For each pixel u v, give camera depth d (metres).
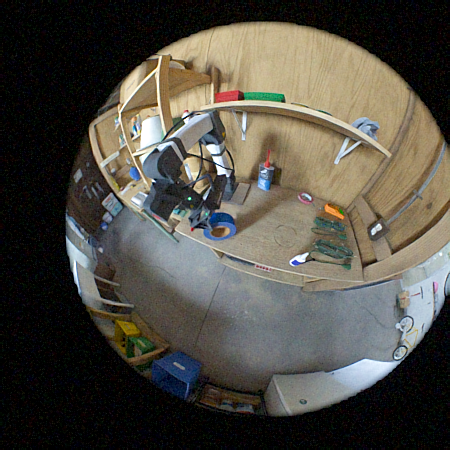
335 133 0.374
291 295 0.969
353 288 0.723
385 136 0.237
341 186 0.594
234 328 0.685
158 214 0.153
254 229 0.481
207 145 0.305
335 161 0.487
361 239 0.514
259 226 0.496
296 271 0.375
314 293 0.986
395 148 0.234
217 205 0.204
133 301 0.471
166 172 0.140
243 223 0.495
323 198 0.719
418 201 0.151
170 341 0.388
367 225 0.458
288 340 0.635
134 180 0.848
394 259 0.229
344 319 0.736
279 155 0.577
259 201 0.611
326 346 0.538
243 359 0.463
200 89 0.277
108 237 0.753
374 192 0.455
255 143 0.549
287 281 0.904
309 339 0.628
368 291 0.939
